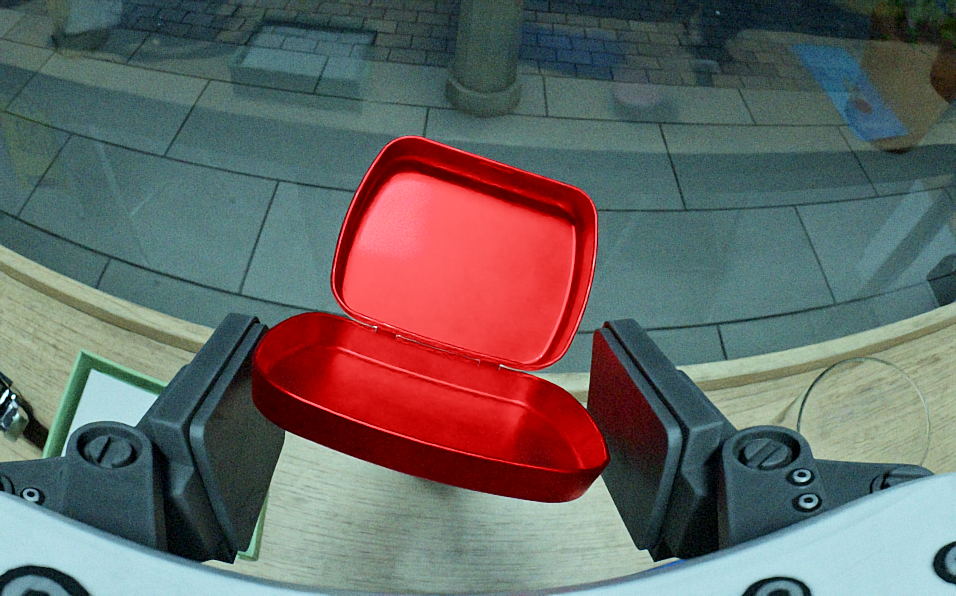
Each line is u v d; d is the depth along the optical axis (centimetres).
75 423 19.0
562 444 8.1
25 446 16.9
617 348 8.0
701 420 5.4
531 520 23.1
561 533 22.2
